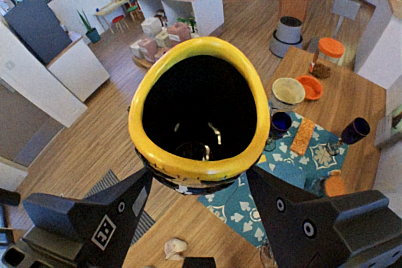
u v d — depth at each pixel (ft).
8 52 3.688
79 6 9.456
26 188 5.339
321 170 1.141
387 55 2.616
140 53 6.772
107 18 11.418
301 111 1.505
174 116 0.526
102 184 4.709
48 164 5.762
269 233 0.236
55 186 5.078
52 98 5.541
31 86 4.731
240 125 0.387
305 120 1.391
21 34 3.938
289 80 1.274
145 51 6.122
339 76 1.568
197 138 0.782
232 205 1.230
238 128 0.402
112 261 0.201
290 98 1.363
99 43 10.625
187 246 1.128
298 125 1.433
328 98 1.476
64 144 6.135
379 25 2.717
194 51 0.315
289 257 0.169
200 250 1.086
